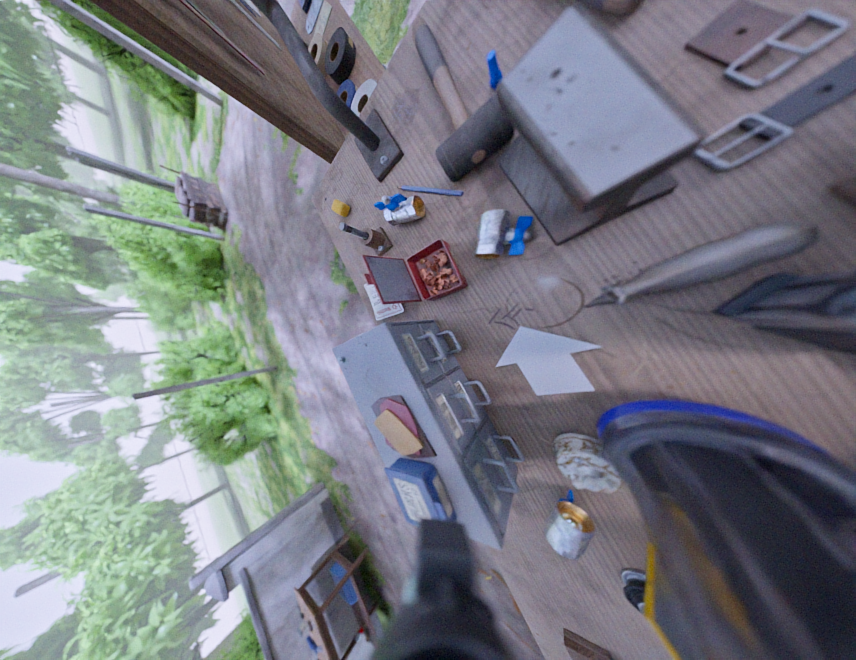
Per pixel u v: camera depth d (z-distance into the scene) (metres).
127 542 9.050
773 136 0.150
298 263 2.227
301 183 1.910
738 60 0.153
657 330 0.206
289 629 2.131
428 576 0.091
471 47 0.256
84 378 16.052
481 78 0.256
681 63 0.170
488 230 0.247
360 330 1.784
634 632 0.267
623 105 0.135
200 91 2.484
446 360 0.319
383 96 0.343
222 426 3.630
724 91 0.161
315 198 0.511
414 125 0.320
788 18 0.140
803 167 0.148
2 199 6.233
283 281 2.541
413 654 0.061
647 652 0.263
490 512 0.228
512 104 0.171
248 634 2.763
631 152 0.137
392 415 0.266
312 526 2.648
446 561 0.094
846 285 0.107
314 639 2.050
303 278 2.222
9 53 4.754
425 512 0.229
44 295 8.734
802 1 0.138
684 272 0.153
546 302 0.258
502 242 0.257
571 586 0.306
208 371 4.411
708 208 0.175
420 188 0.326
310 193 1.854
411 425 0.251
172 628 6.726
